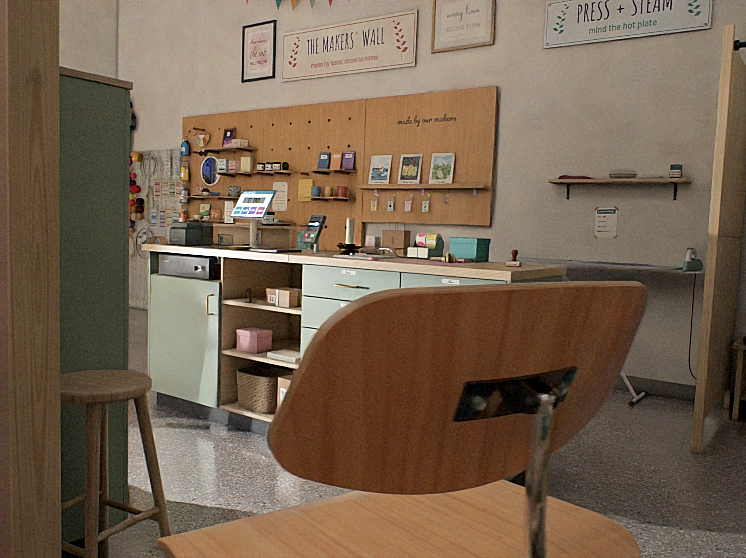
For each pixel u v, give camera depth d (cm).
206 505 246.7
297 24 614.4
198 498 252.7
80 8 736.0
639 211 446.8
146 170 746.1
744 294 412.7
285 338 379.3
